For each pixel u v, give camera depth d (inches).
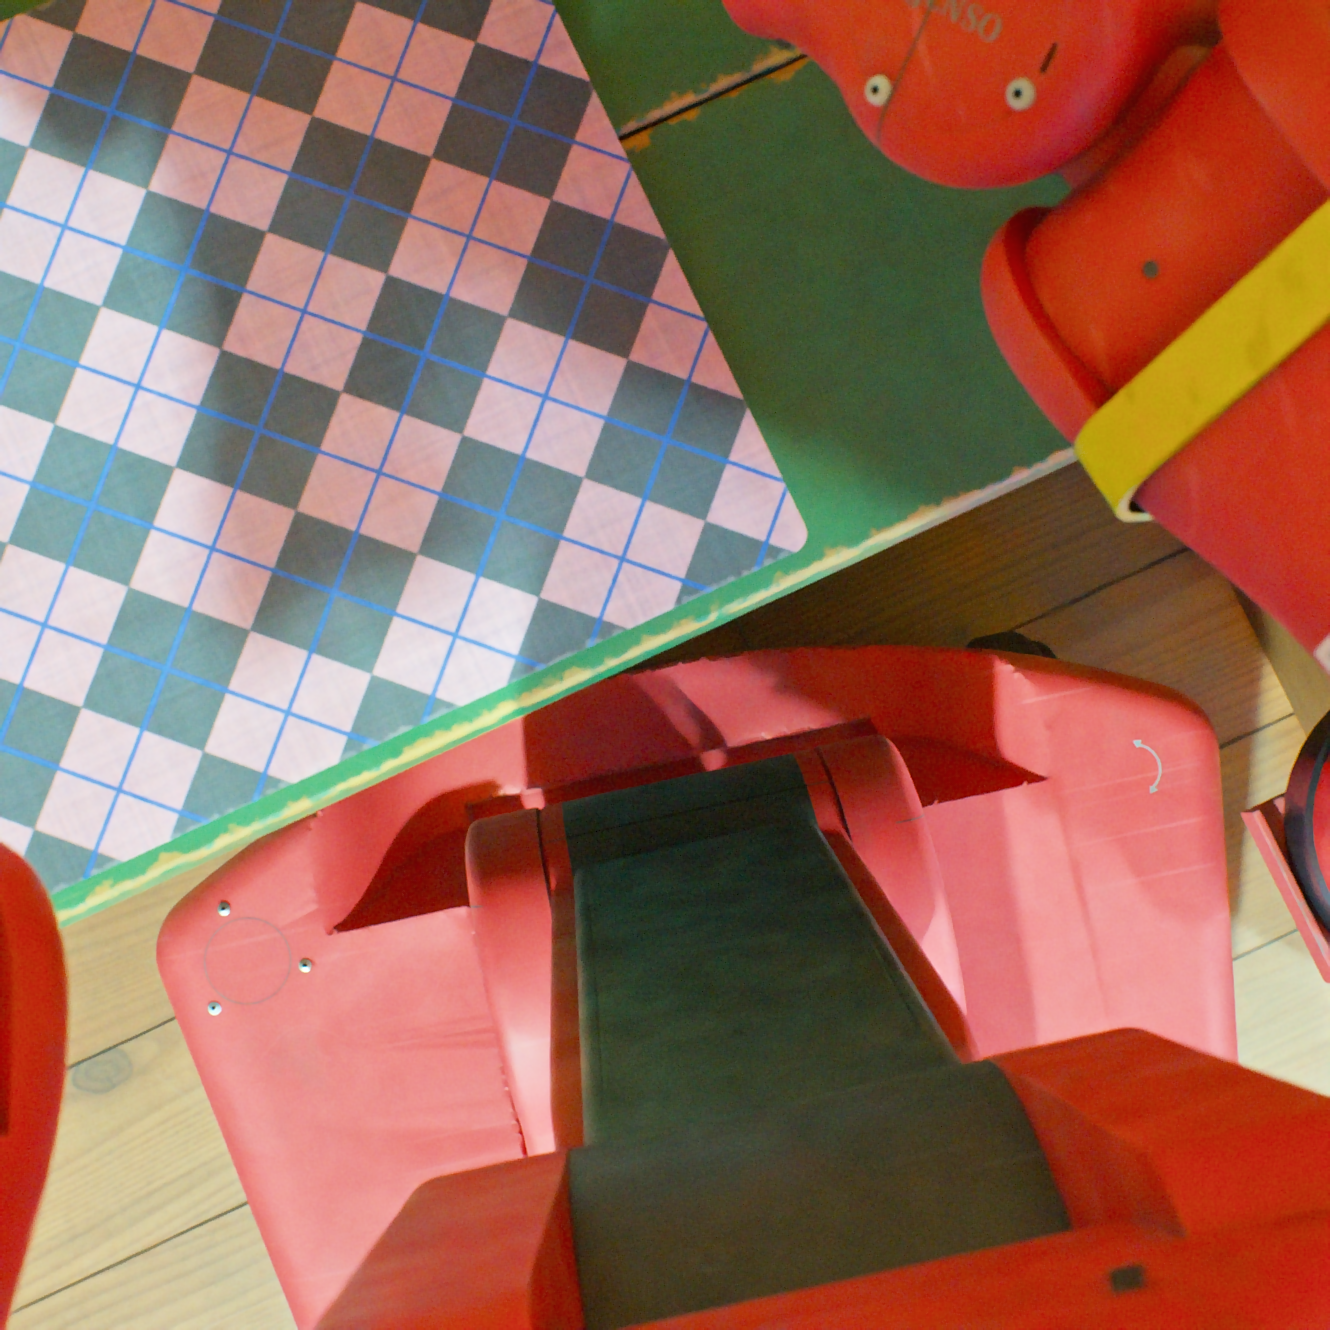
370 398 23.23
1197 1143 13.16
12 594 23.05
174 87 23.52
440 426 23.20
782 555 23.09
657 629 23.14
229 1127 37.64
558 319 23.30
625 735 40.24
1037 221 18.30
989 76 16.45
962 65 16.59
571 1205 17.77
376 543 23.10
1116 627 53.17
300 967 37.64
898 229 23.51
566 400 23.23
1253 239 15.85
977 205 23.53
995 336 17.47
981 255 23.48
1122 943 37.73
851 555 23.26
